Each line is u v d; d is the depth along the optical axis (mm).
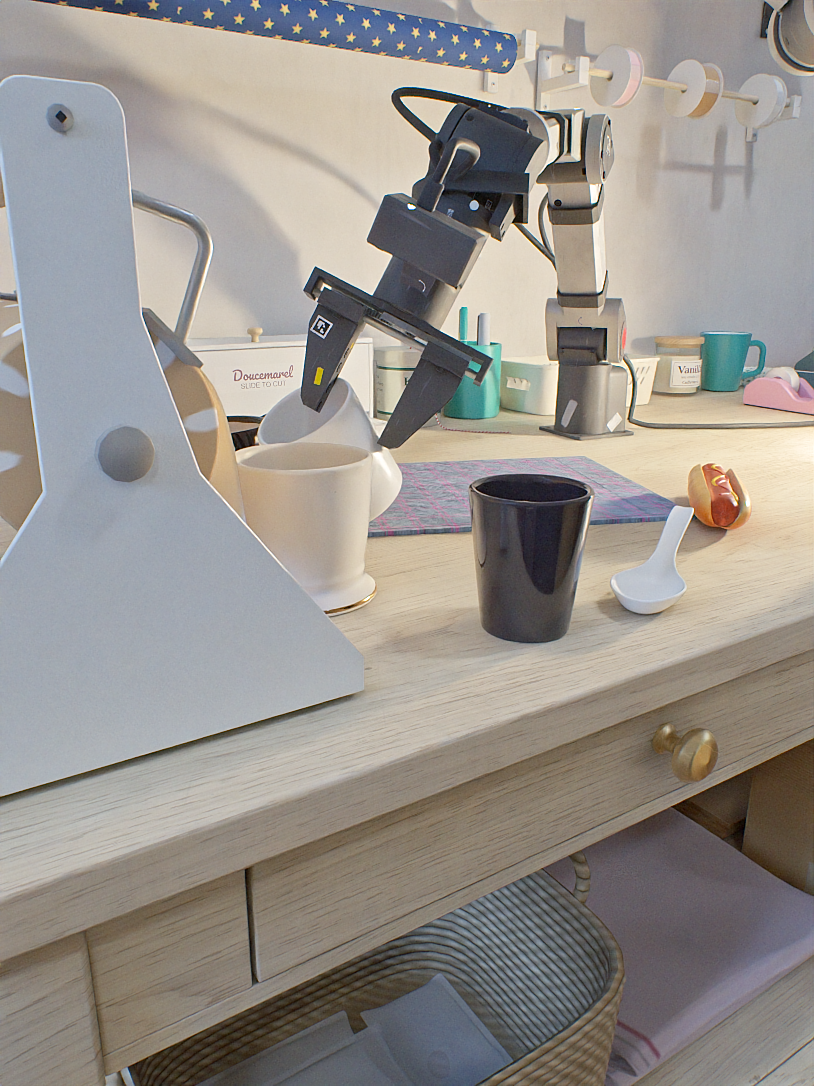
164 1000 369
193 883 322
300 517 491
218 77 1007
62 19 906
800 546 644
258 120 1045
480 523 462
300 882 391
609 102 1233
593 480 834
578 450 997
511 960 882
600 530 685
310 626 386
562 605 470
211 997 383
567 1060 664
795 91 1554
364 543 531
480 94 1203
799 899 1038
